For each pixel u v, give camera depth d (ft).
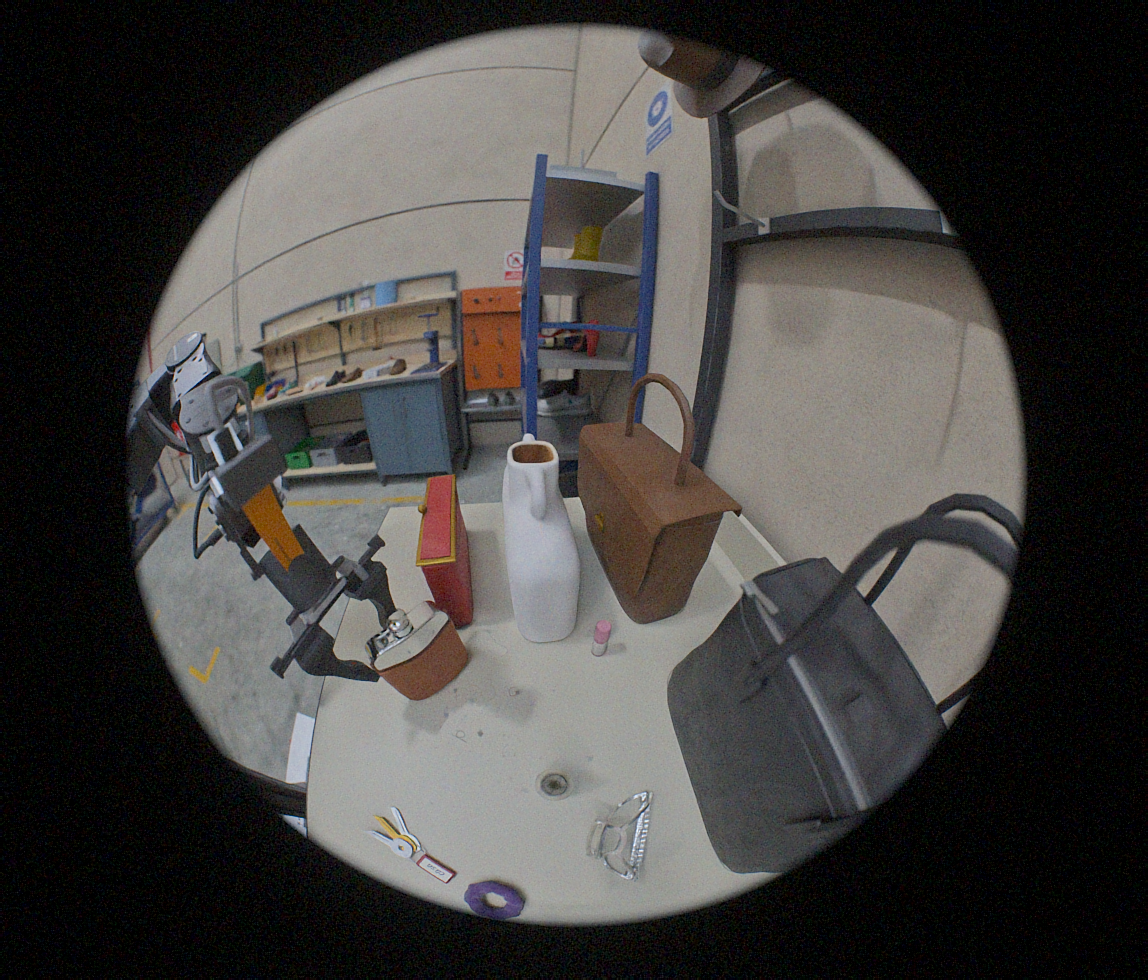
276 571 0.425
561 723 0.783
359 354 6.911
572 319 5.702
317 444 6.747
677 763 0.619
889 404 0.623
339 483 6.929
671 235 1.869
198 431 0.270
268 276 4.277
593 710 0.833
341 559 0.648
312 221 4.003
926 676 0.292
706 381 1.650
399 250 5.688
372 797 0.360
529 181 5.407
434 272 6.351
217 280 2.993
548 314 7.719
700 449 1.885
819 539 1.014
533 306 2.258
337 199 3.946
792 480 1.193
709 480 1.085
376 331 6.465
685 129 1.090
